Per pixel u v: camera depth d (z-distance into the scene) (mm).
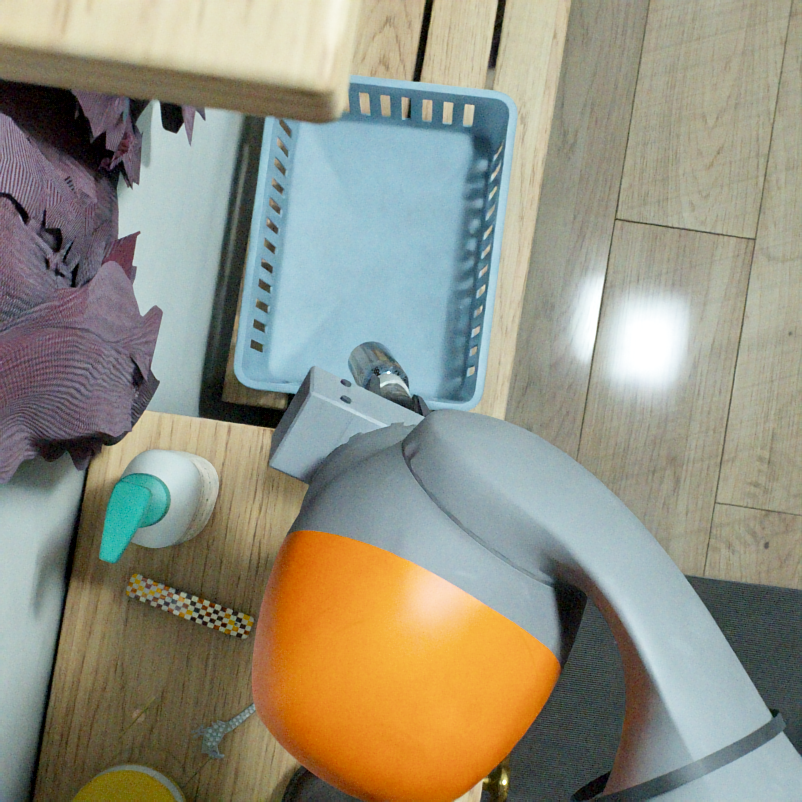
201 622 1079
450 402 1460
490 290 1445
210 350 1593
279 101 201
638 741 605
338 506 647
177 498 976
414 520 625
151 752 1086
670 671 602
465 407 1441
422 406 924
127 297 842
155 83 202
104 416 835
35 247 657
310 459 812
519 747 1988
